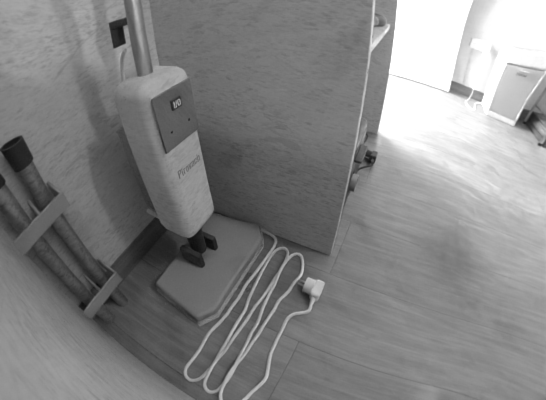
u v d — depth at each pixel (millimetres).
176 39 480
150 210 575
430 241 724
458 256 679
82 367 113
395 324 567
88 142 455
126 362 302
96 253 552
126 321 586
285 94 468
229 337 562
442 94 1522
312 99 450
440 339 521
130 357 419
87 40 357
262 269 682
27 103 305
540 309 521
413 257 691
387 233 754
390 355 516
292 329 579
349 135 463
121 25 299
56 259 402
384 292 628
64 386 72
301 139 518
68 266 480
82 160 455
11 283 131
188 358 532
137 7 279
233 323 592
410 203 833
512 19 1114
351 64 377
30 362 68
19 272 184
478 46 1269
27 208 359
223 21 415
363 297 623
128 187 595
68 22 310
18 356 66
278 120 513
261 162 607
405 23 1400
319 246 707
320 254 716
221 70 491
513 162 1008
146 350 538
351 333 563
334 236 654
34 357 74
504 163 999
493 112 1329
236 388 487
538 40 1114
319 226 656
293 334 570
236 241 705
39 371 68
